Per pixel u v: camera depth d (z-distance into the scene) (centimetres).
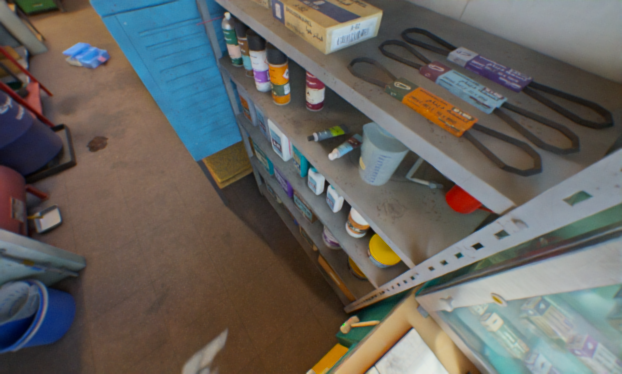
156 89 100.2
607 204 19.7
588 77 41.5
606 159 18.4
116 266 164.2
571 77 41.4
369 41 48.8
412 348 61.2
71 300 149.3
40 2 396.5
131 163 217.8
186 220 184.8
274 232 179.4
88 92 280.6
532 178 28.6
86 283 157.6
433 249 53.2
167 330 142.5
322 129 75.9
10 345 125.0
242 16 59.4
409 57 45.1
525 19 47.0
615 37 39.4
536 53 46.3
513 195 27.1
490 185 27.9
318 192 96.0
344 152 67.5
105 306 149.8
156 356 135.2
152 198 196.2
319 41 45.1
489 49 47.1
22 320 139.1
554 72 42.4
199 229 180.5
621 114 35.7
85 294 153.8
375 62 42.4
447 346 62.8
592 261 25.9
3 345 122.8
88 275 160.6
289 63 99.1
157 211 189.2
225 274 161.5
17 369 131.5
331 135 72.1
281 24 53.3
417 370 58.6
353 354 61.7
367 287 111.9
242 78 92.4
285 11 49.9
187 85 106.9
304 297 153.5
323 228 120.0
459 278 50.0
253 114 115.2
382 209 59.1
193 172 212.2
